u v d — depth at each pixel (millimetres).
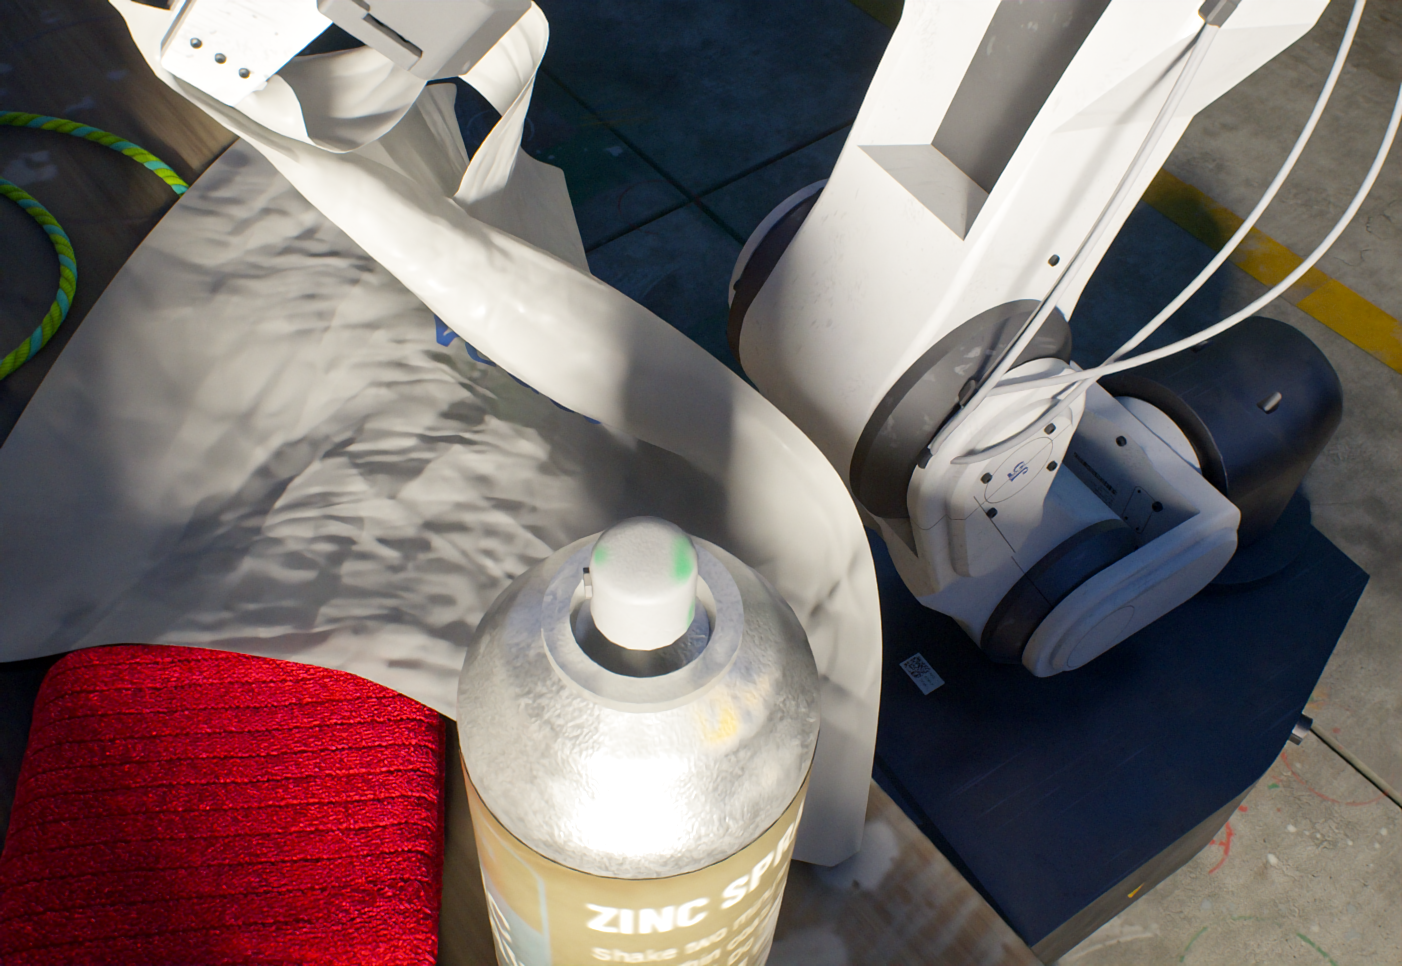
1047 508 899
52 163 536
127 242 510
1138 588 978
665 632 207
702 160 1782
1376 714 1300
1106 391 1078
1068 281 594
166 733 345
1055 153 604
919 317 652
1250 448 1052
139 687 353
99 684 352
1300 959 1144
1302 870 1195
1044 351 678
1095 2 621
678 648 217
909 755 1049
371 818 336
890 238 662
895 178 656
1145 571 981
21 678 392
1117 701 1091
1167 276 1685
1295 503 1209
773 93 1885
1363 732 1287
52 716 347
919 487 676
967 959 356
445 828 370
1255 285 1683
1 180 517
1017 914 974
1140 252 1711
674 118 1835
